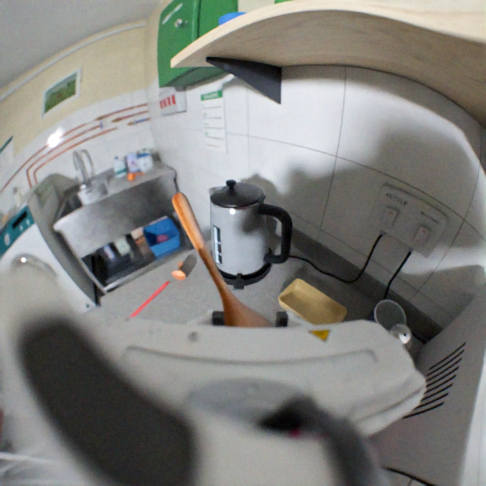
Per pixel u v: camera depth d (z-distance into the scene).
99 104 0.930
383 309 0.347
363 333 0.100
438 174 0.194
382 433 0.109
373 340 0.090
